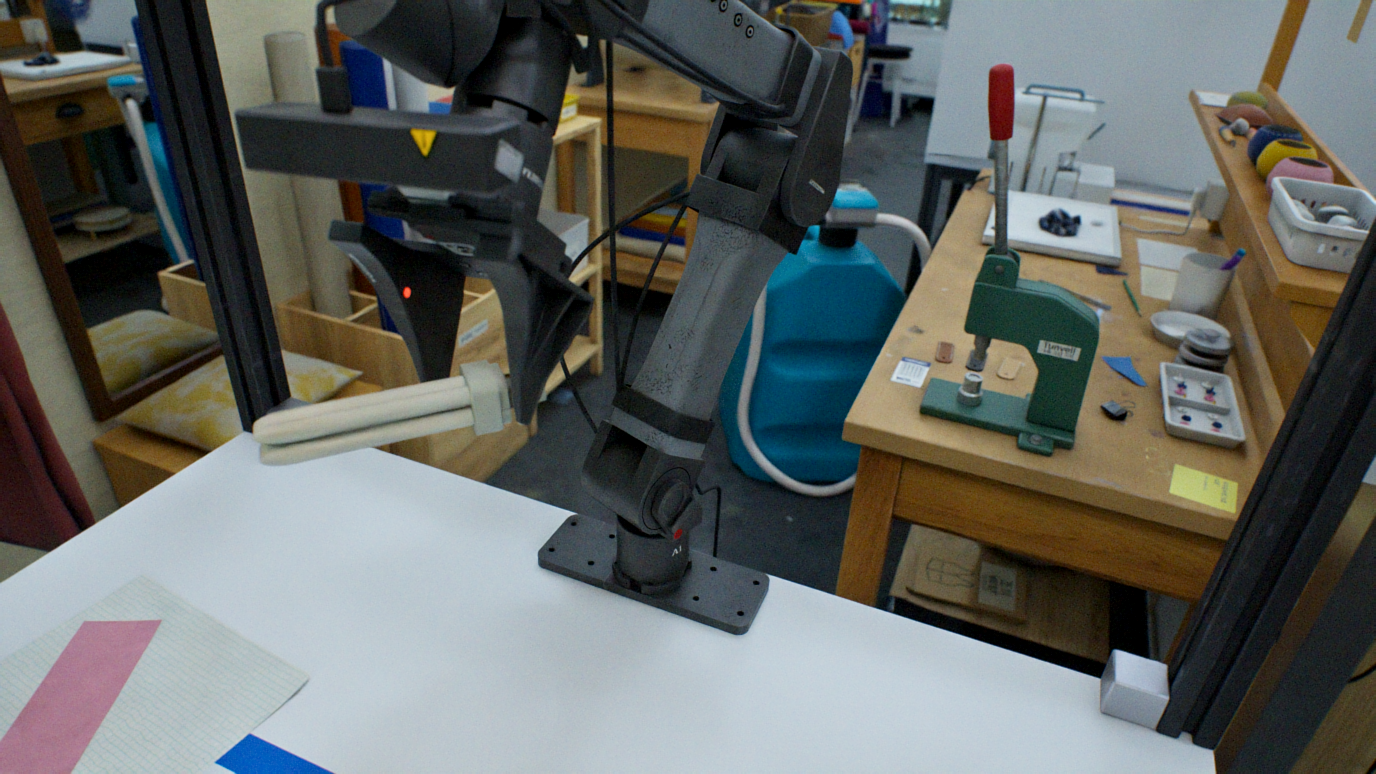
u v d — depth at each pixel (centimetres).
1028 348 111.5
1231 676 58.4
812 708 63.9
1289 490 51.2
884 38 622.2
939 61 617.4
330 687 63.7
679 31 50.2
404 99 184.1
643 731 61.6
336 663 65.7
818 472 236.4
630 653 67.8
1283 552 54.0
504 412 47.4
